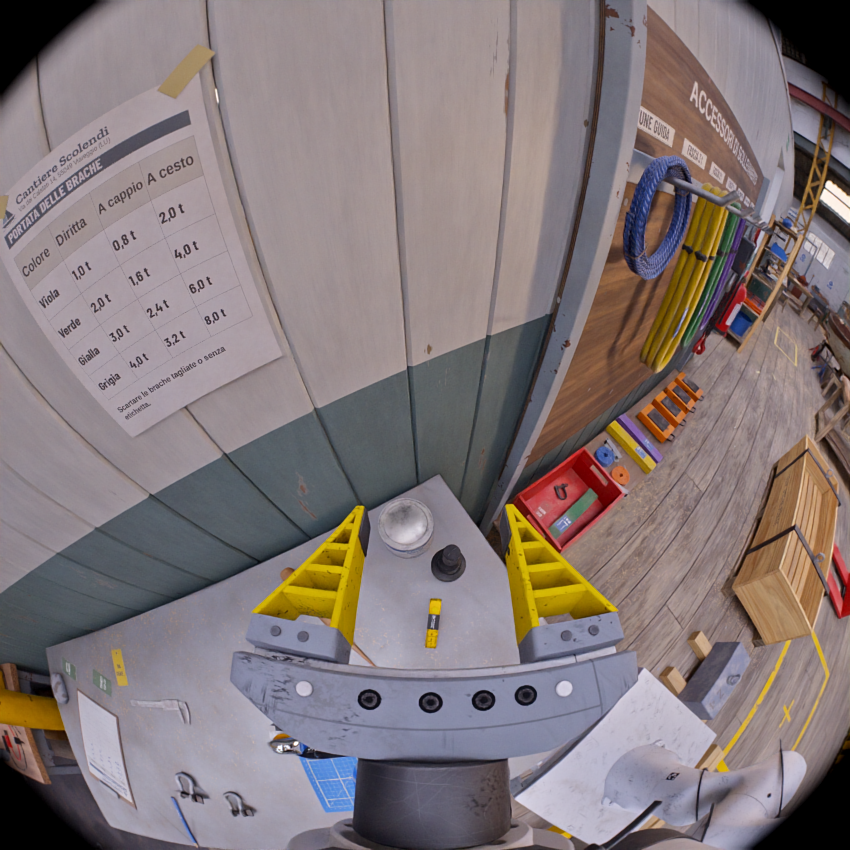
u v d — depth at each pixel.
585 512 1.232
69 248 0.103
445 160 0.234
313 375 0.357
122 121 0.067
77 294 0.131
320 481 0.518
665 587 1.187
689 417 1.527
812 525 0.891
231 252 0.205
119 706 0.284
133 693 0.324
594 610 0.102
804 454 1.040
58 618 0.298
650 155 0.286
